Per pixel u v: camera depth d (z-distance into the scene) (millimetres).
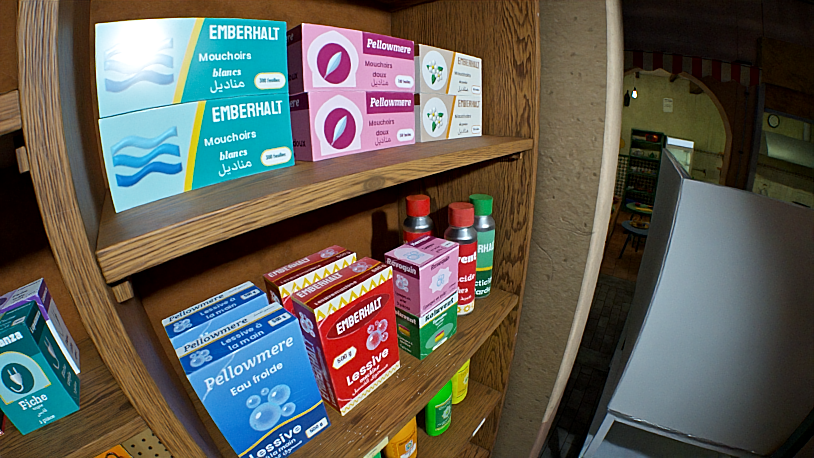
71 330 276
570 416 1886
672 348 818
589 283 637
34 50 59
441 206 747
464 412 757
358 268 420
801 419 500
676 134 5185
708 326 726
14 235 198
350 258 461
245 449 277
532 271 696
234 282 512
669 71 1796
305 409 342
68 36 90
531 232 670
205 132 227
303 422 343
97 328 110
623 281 3532
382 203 787
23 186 202
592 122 521
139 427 209
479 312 637
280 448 318
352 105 349
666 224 898
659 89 5106
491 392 817
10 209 189
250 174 272
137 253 130
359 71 345
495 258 699
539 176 620
